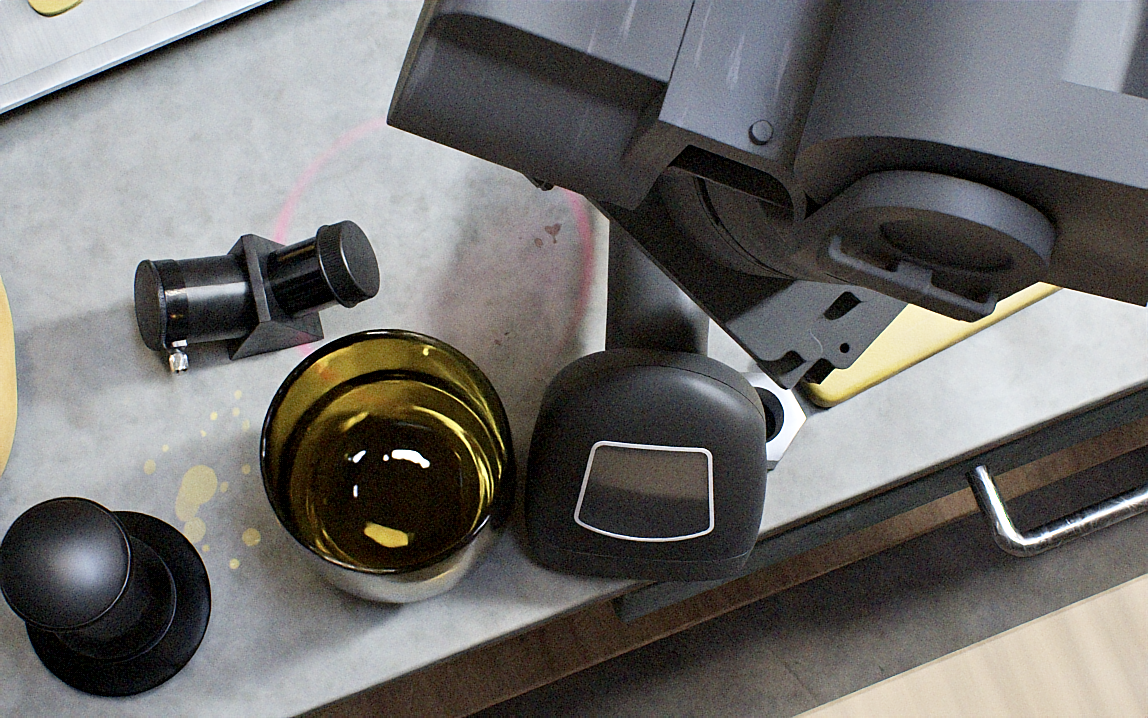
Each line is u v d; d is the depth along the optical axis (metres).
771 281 0.546
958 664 0.726
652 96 0.422
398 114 0.442
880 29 0.374
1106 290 0.403
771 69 0.417
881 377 0.773
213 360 0.782
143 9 0.810
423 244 0.793
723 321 0.545
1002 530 0.860
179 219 0.794
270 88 0.807
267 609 0.762
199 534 0.767
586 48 0.411
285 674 0.756
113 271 0.789
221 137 0.802
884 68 0.370
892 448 0.778
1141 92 0.369
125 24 0.808
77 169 0.798
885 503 0.861
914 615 1.567
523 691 1.340
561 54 0.416
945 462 0.783
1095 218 0.371
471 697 1.333
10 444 0.748
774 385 0.766
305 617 0.761
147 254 0.791
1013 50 0.363
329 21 0.813
